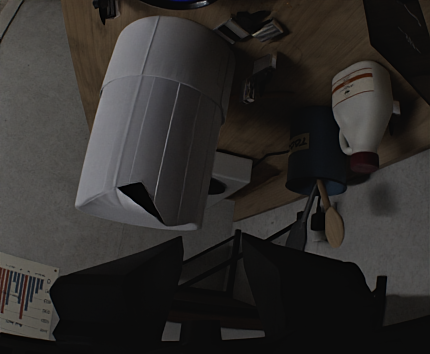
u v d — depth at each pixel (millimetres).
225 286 1301
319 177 511
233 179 822
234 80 530
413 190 465
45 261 1166
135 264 114
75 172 1294
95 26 433
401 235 469
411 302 405
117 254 1253
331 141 532
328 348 85
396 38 184
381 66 408
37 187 1234
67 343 95
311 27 379
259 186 1116
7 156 1228
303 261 102
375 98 389
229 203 1433
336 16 350
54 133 1311
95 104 688
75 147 1321
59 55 1409
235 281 1200
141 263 116
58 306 99
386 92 396
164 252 139
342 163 531
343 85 434
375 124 393
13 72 1326
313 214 711
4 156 1224
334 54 419
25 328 1064
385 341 89
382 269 492
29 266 1140
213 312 677
